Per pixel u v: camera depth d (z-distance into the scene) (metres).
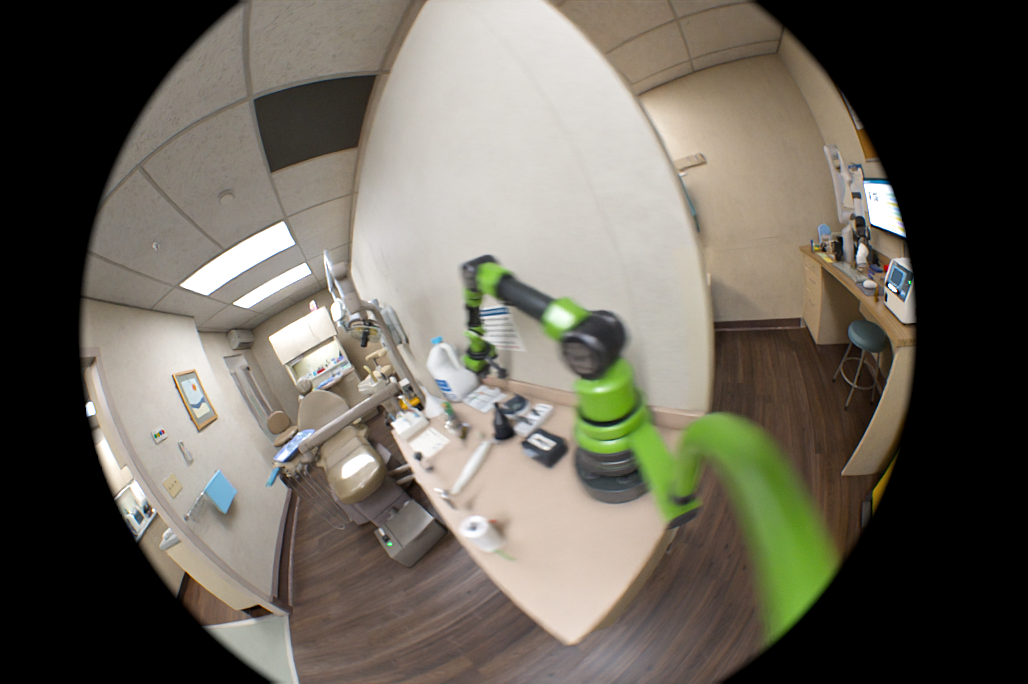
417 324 1.390
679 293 0.293
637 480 0.285
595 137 0.264
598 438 0.296
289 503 1.405
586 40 0.153
